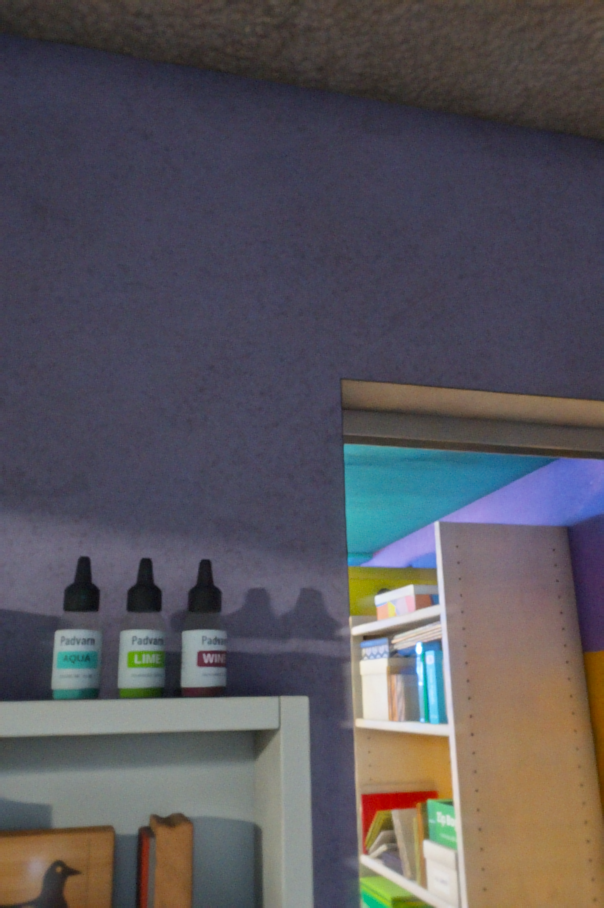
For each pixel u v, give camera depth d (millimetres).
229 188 587
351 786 481
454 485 1865
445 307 605
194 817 446
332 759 483
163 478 508
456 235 628
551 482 1690
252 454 529
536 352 614
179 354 537
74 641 413
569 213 666
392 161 634
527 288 631
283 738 404
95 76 586
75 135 567
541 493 1726
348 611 513
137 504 499
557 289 638
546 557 1587
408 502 2023
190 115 597
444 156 649
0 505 477
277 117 617
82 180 557
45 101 569
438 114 661
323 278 584
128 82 592
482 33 585
